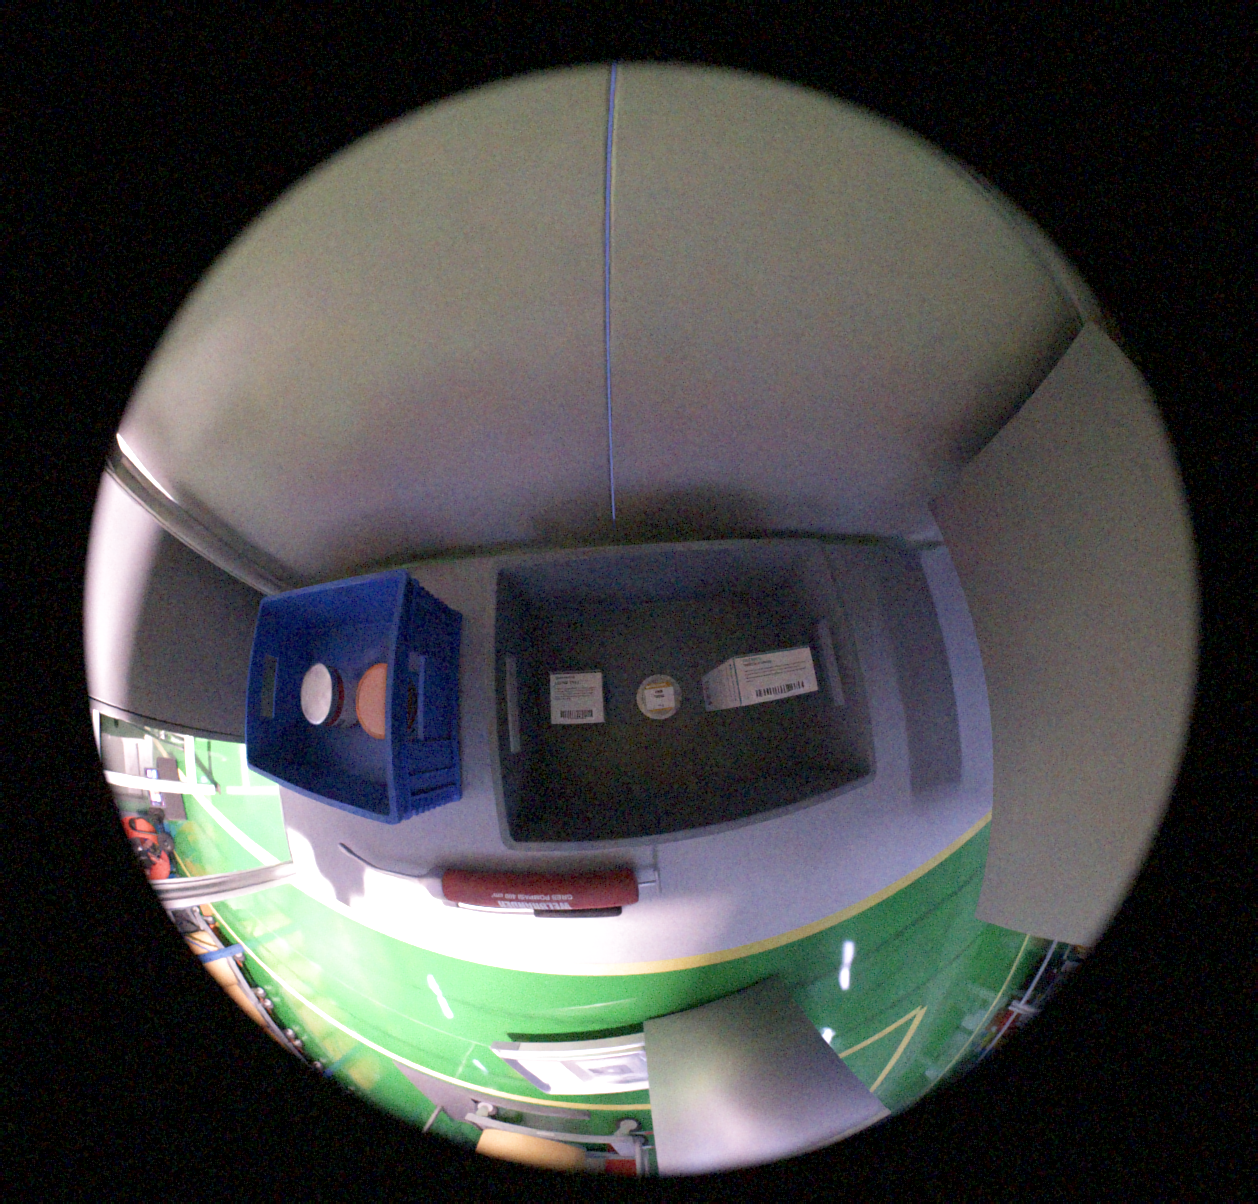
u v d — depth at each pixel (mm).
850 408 294
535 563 326
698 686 448
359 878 299
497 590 316
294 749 320
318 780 271
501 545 551
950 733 445
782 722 435
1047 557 152
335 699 329
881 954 399
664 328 218
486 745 416
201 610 203
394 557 519
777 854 380
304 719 365
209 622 227
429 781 316
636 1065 228
